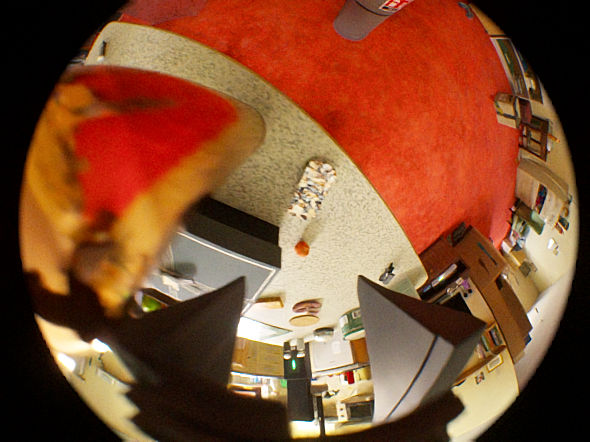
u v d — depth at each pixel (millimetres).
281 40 475
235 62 115
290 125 168
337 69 593
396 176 974
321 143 182
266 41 471
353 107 724
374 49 488
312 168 186
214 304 59
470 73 368
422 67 499
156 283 199
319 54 538
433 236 1357
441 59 404
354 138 831
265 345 1663
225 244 161
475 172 926
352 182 214
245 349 729
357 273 333
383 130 797
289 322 455
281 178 205
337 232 262
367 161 913
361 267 322
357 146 859
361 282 89
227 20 327
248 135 89
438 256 1243
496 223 1438
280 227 249
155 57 74
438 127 744
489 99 435
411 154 879
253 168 195
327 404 1241
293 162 194
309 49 518
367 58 534
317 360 1391
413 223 1226
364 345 1371
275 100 149
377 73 588
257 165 193
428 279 1216
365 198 229
